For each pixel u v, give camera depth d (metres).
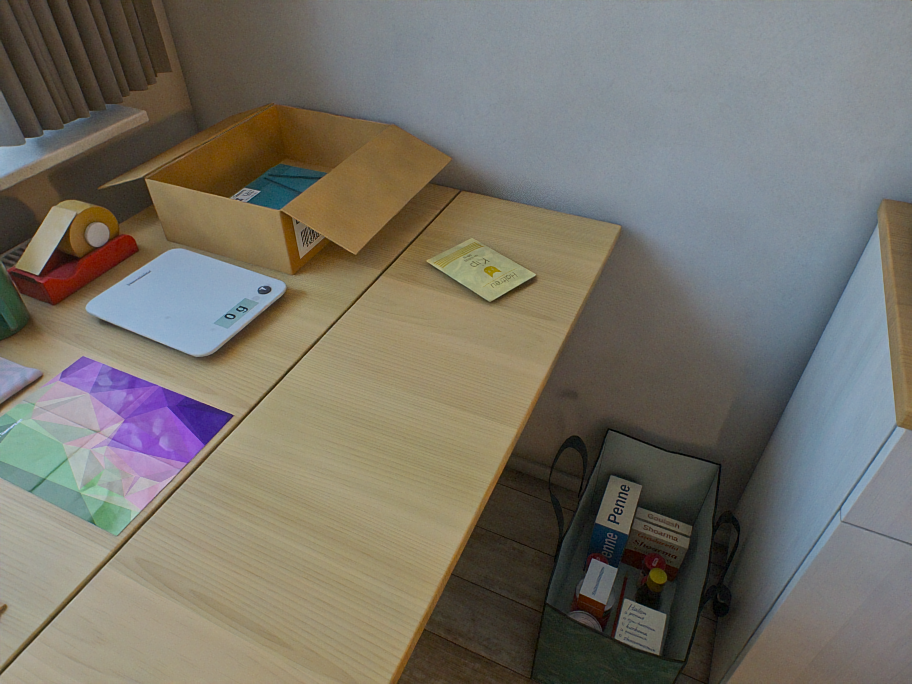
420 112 1.077
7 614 0.536
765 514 1.015
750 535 1.081
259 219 0.870
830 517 0.695
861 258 0.894
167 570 0.566
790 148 0.867
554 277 0.911
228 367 0.767
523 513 1.465
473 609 1.292
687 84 0.873
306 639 0.520
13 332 0.809
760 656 0.872
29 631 0.525
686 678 1.191
